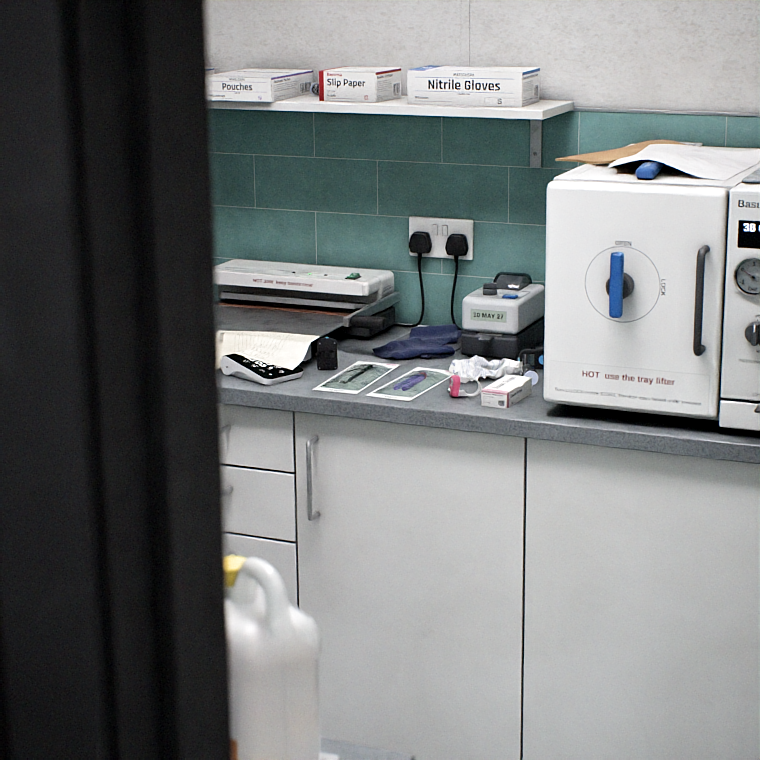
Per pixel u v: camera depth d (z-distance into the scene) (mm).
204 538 966
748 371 2746
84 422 847
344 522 3111
